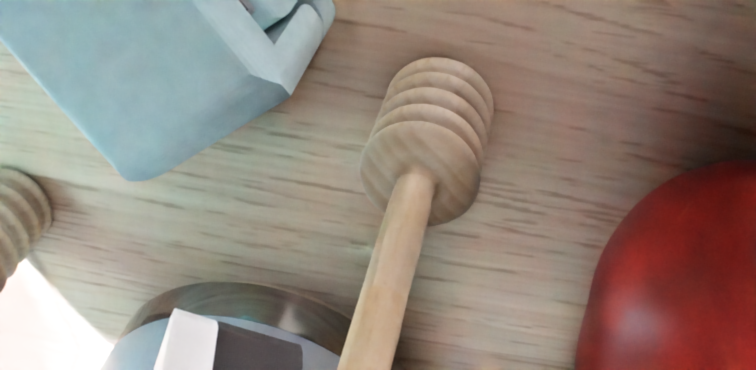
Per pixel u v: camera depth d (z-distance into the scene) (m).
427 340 0.207
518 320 0.198
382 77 0.169
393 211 0.139
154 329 0.191
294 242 0.199
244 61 0.134
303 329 0.189
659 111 0.160
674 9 0.148
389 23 0.162
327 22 0.158
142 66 0.138
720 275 0.123
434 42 0.163
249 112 0.142
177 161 0.153
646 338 0.130
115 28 0.135
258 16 0.146
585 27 0.154
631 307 0.133
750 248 0.122
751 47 0.149
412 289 0.199
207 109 0.141
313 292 0.206
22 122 0.196
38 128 0.196
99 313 0.229
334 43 0.167
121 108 0.144
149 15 0.132
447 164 0.146
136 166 0.152
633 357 0.132
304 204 0.192
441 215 0.152
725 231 0.126
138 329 0.196
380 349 0.116
